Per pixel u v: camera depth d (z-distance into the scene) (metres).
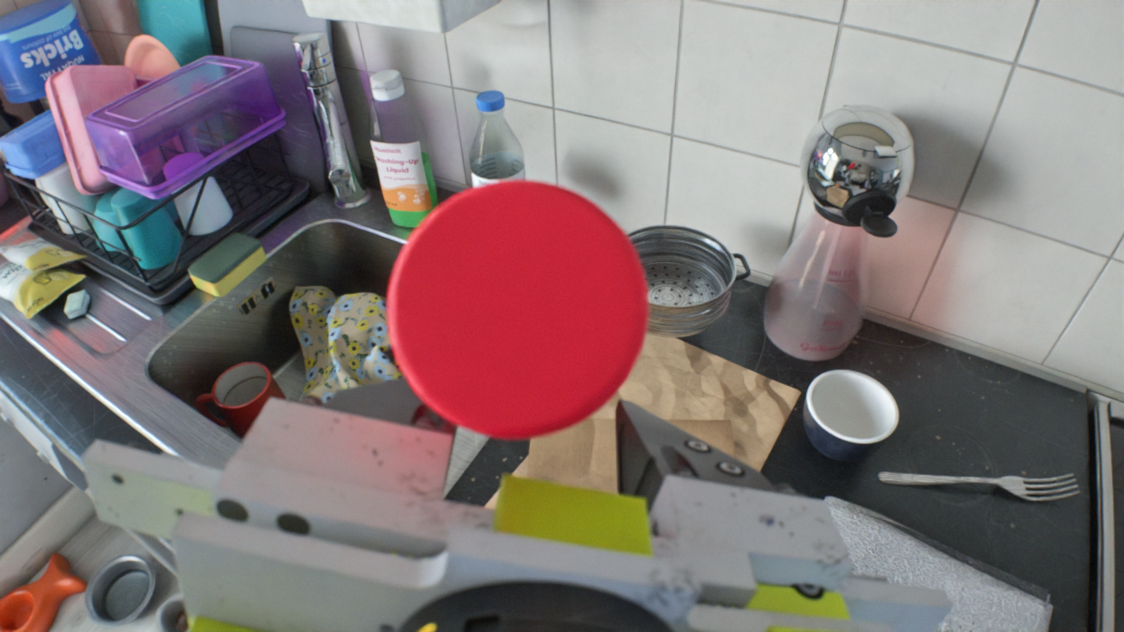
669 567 0.110
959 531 0.529
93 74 0.821
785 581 0.137
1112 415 0.579
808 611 0.132
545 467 0.600
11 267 0.823
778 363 0.682
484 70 0.784
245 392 0.845
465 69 0.798
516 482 0.119
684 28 0.623
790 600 0.133
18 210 1.003
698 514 0.139
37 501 1.418
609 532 0.114
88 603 1.337
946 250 0.627
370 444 0.134
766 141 0.658
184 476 0.125
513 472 0.600
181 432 0.642
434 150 0.923
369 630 0.114
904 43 0.526
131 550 1.499
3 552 1.356
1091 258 0.547
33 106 1.125
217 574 0.107
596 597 0.104
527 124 0.806
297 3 0.846
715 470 0.162
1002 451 0.584
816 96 0.599
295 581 0.107
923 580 0.479
